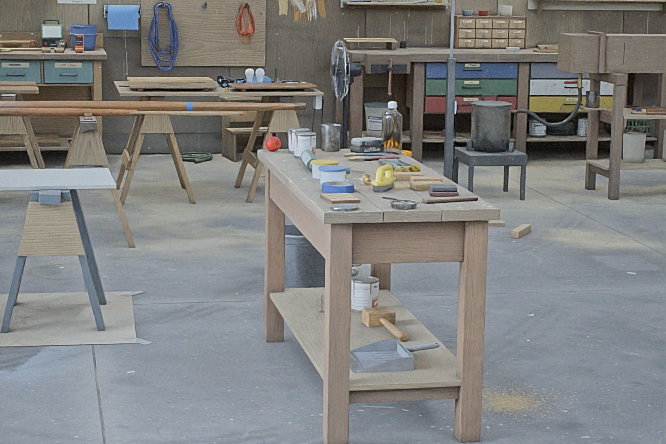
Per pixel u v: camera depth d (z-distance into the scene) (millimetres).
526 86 11593
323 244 4922
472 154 9803
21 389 5497
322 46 11904
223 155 11744
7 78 10837
